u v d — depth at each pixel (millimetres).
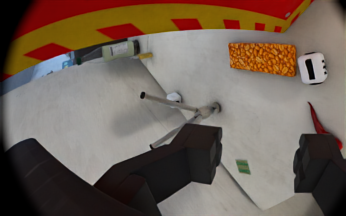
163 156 51
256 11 118
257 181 311
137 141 457
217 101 357
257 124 280
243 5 105
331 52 135
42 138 382
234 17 117
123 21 77
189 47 380
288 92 211
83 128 449
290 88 206
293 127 217
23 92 487
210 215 336
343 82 131
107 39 83
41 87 530
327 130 165
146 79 657
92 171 364
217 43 303
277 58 197
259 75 248
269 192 286
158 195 53
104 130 461
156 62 557
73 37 67
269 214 339
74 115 474
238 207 355
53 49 64
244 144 321
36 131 390
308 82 152
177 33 402
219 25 120
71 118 463
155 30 96
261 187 304
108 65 693
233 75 296
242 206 358
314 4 128
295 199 369
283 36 189
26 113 422
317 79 139
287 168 239
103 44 832
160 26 95
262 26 148
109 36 81
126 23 80
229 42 278
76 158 376
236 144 342
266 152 276
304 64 149
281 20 149
